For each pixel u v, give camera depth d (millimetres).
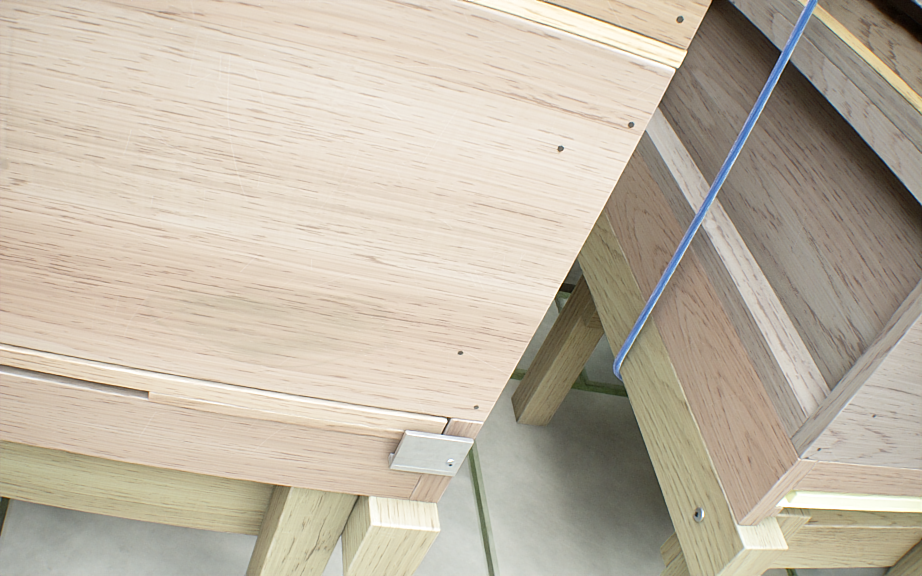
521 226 379
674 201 754
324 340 411
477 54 321
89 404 422
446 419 461
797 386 561
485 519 970
